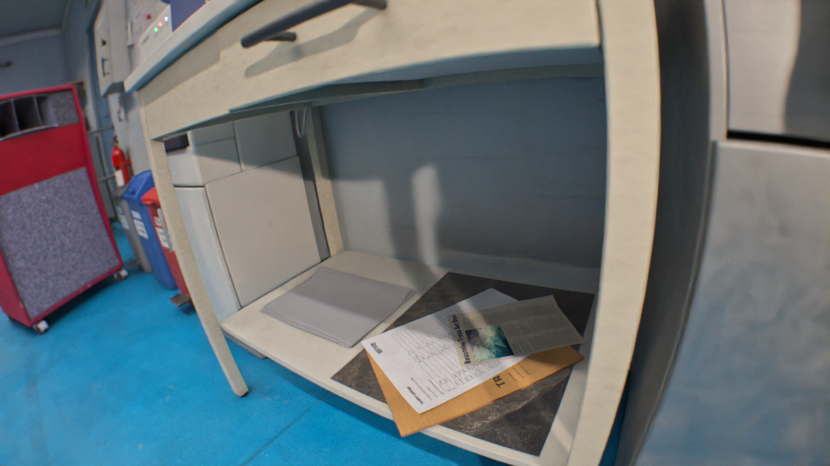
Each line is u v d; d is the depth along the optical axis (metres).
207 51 0.365
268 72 0.311
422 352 0.573
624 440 0.402
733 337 0.187
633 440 0.316
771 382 0.175
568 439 0.376
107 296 1.341
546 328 0.587
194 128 0.636
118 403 0.703
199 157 0.722
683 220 0.267
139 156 1.980
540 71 0.583
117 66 1.605
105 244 1.439
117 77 1.622
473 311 0.669
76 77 3.003
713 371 0.201
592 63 0.480
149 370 0.850
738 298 0.180
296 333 0.663
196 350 0.954
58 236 1.170
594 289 0.688
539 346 0.547
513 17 0.188
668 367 0.236
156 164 0.573
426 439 0.637
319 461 0.595
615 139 0.185
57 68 3.343
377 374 0.532
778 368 0.170
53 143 1.126
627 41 0.162
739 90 0.157
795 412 0.165
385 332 0.638
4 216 0.892
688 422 0.222
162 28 0.641
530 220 0.742
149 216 1.241
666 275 0.345
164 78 0.452
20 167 0.963
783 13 0.123
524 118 0.675
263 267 0.904
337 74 0.269
